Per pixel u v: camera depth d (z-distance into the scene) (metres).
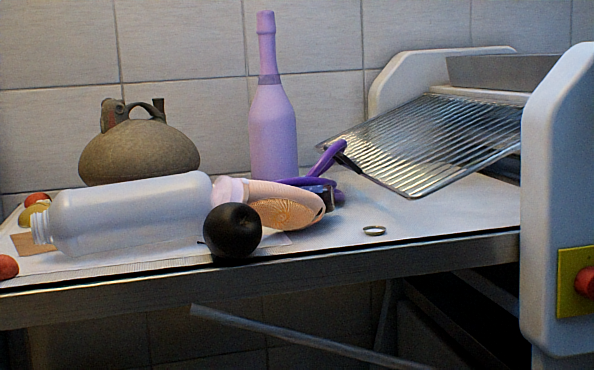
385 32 1.351
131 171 0.972
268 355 1.417
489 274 0.975
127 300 0.723
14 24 1.185
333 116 1.356
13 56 1.194
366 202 1.014
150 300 0.729
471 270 1.003
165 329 1.352
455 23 1.383
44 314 0.704
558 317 0.780
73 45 1.215
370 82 1.362
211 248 0.741
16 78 1.202
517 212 0.906
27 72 1.205
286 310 1.408
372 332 1.467
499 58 1.071
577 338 0.798
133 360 1.348
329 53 1.331
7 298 0.692
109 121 1.012
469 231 0.860
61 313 0.709
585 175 0.759
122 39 1.233
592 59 0.737
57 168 1.246
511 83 1.053
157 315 1.343
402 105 1.302
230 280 0.747
